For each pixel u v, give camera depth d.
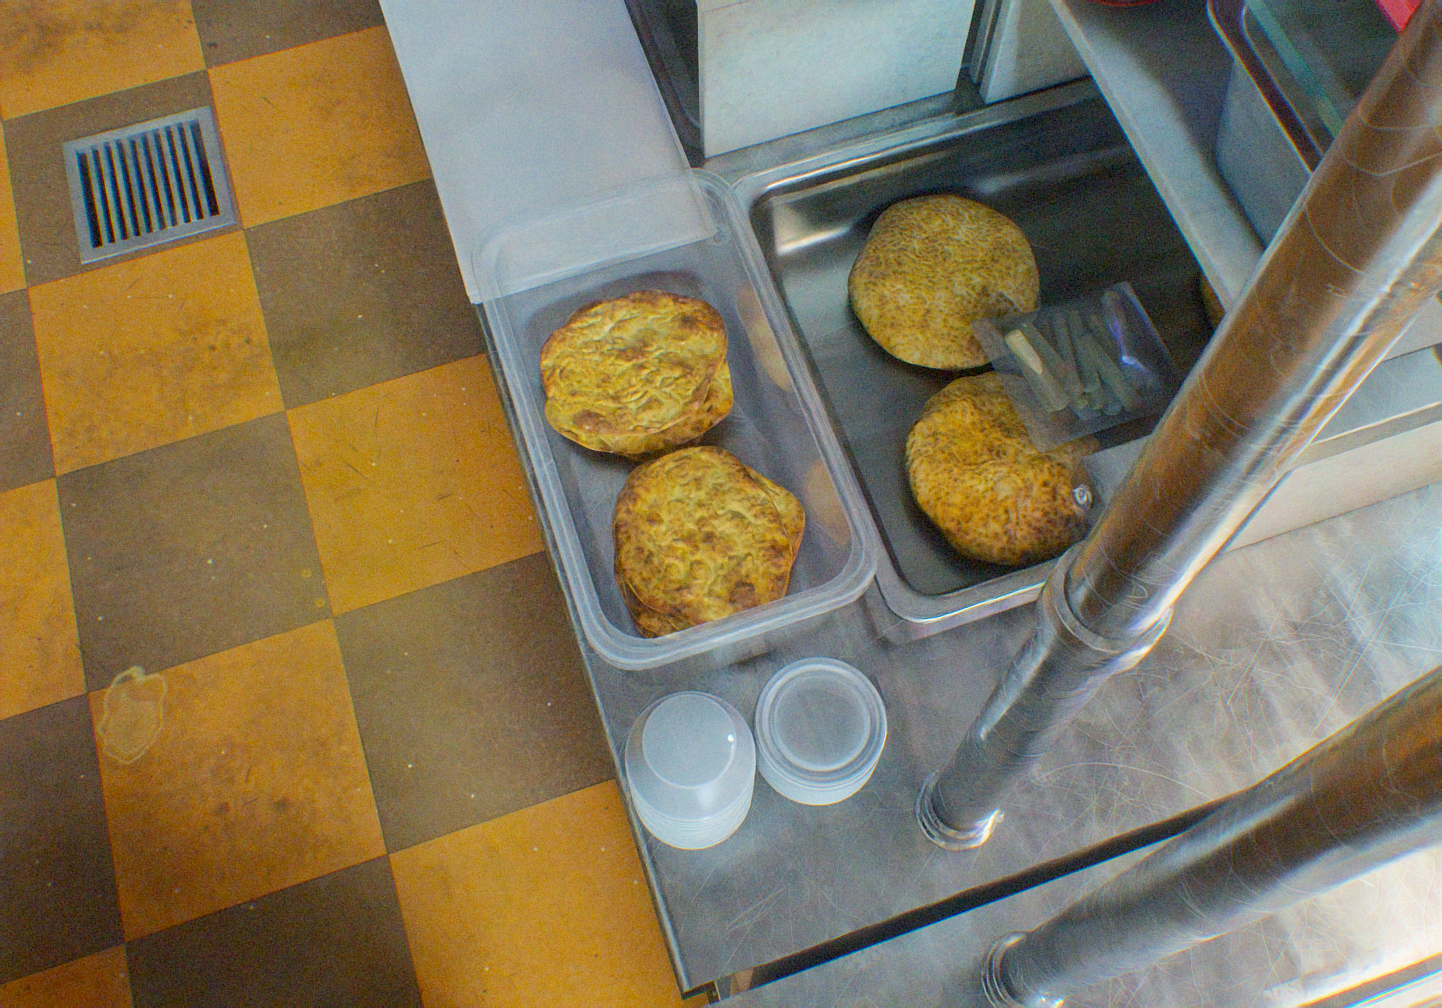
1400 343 0.699
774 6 0.821
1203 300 0.937
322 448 1.846
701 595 0.760
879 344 0.925
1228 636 0.788
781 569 0.766
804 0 0.825
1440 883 0.731
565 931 1.588
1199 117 0.759
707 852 0.737
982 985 0.706
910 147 0.931
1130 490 0.378
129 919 1.594
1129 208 0.984
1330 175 0.255
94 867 1.619
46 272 1.962
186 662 1.722
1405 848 0.310
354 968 1.572
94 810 1.646
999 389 0.895
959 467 0.865
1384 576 0.803
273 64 2.119
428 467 1.834
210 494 1.818
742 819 0.734
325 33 2.144
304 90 2.098
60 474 1.830
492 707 1.698
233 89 2.098
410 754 1.674
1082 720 0.767
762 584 0.763
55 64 2.119
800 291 0.955
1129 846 0.829
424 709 1.697
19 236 1.987
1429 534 0.814
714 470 0.792
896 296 0.924
